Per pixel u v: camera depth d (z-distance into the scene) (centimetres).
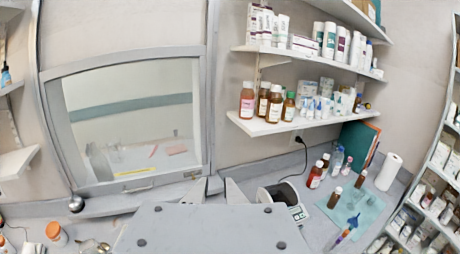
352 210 68.1
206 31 49.2
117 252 7.2
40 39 23.6
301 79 75.8
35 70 25.5
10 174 19.6
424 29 45.0
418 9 41.5
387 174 74.7
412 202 57.9
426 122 63.3
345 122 98.4
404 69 70.8
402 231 63.9
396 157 73.3
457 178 33.6
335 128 108.0
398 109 82.5
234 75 61.6
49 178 43.1
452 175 35.7
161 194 62.0
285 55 44.3
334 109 72.1
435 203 45.4
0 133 22.6
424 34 46.7
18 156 27.0
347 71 88.5
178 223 10.7
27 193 37.5
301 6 57.5
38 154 37.6
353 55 60.0
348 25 72.6
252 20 47.9
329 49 53.1
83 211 46.8
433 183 54.9
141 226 9.8
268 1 51.9
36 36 21.6
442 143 42.4
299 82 71.2
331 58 54.7
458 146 39.8
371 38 76.1
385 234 79.0
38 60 26.1
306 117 63.9
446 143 43.0
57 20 24.6
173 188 65.6
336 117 70.5
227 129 71.1
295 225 10.7
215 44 50.2
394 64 76.9
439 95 50.4
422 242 53.6
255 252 8.6
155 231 9.6
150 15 39.9
